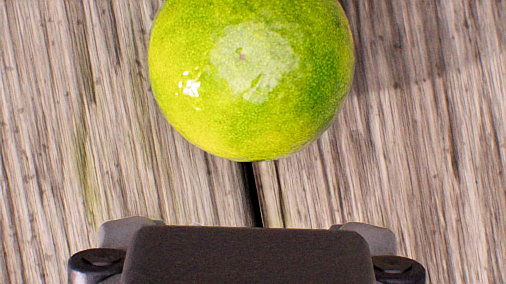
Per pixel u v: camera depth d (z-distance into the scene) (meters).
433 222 0.502
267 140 0.456
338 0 0.500
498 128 0.499
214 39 0.446
